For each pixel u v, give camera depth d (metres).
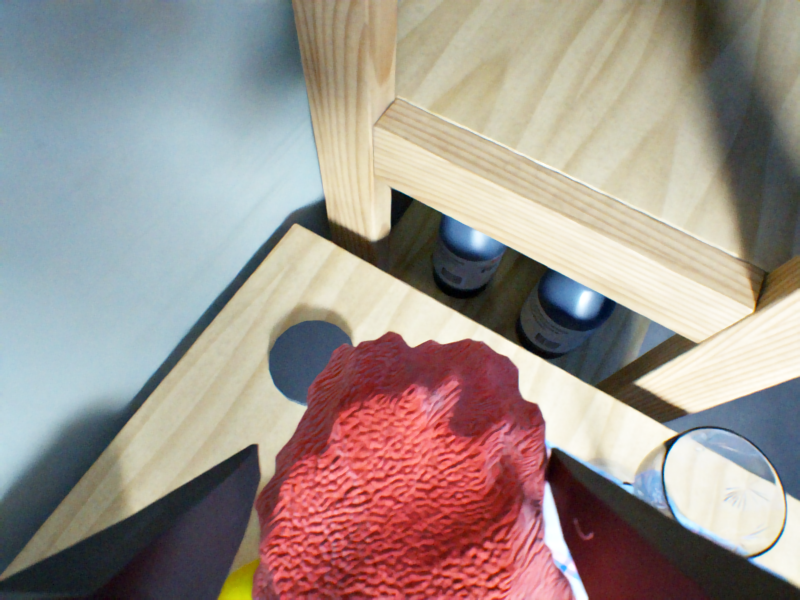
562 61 0.413
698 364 0.394
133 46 0.266
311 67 0.357
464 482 0.104
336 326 0.439
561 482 0.111
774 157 0.376
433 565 0.097
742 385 0.385
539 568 0.106
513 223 0.378
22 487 0.363
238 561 0.367
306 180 0.520
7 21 0.207
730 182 0.363
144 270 0.366
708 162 0.371
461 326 0.457
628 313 0.747
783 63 0.425
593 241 0.346
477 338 0.452
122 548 0.075
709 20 0.446
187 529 0.087
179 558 0.085
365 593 0.096
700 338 0.367
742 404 1.310
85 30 0.239
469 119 0.380
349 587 0.099
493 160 0.363
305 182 0.520
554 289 0.584
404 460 0.107
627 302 0.380
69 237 0.292
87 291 0.326
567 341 0.630
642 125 0.385
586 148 0.372
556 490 0.114
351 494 0.105
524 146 0.370
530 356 0.446
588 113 0.388
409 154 0.378
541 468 0.117
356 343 0.446
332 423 0.107
